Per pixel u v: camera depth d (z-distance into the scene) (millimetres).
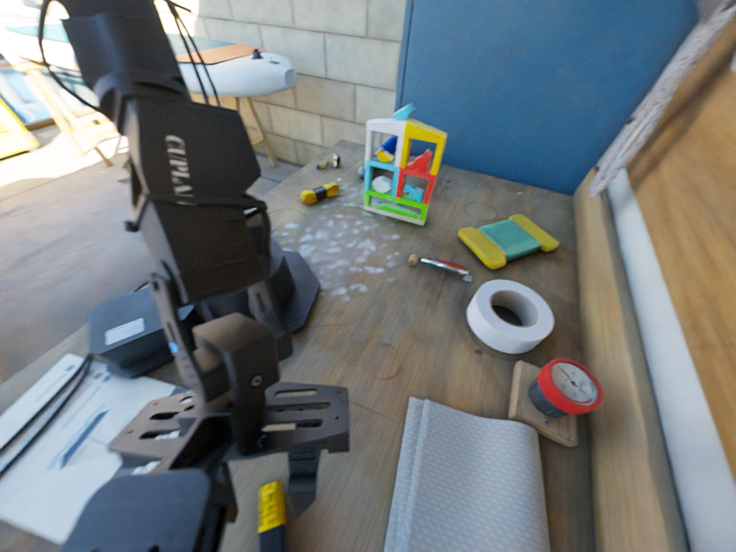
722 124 307
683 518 217
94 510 99
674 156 366
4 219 1848
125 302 357
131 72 131
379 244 537
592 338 384
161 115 138
